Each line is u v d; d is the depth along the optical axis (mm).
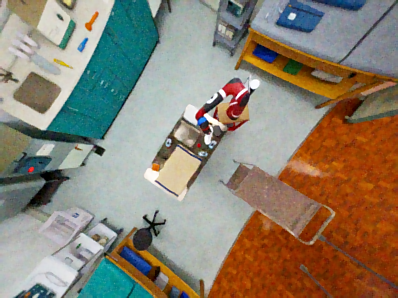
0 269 1907
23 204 2194
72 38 1623
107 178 2516
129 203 2472
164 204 2420
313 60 1715
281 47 1744
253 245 2288
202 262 2347
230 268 2310
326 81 2015
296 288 2239
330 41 1591
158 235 2417
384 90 2067
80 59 1616
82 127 2017
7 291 1799
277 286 2256
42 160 1858
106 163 2523
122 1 1710
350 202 2203
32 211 2538
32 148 1735
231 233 2317
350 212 2202
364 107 2129
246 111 1646
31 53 1628
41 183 2188
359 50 1573
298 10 1588
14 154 1684
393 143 2189
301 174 2252
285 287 2249
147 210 2443
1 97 1664
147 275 2155
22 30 1615
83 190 2544
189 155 1532
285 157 2274
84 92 1784
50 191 2423
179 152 1543
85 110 1914
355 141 2214
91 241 2006
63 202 2563
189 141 1539
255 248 2285
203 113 1057
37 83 1720
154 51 2491
